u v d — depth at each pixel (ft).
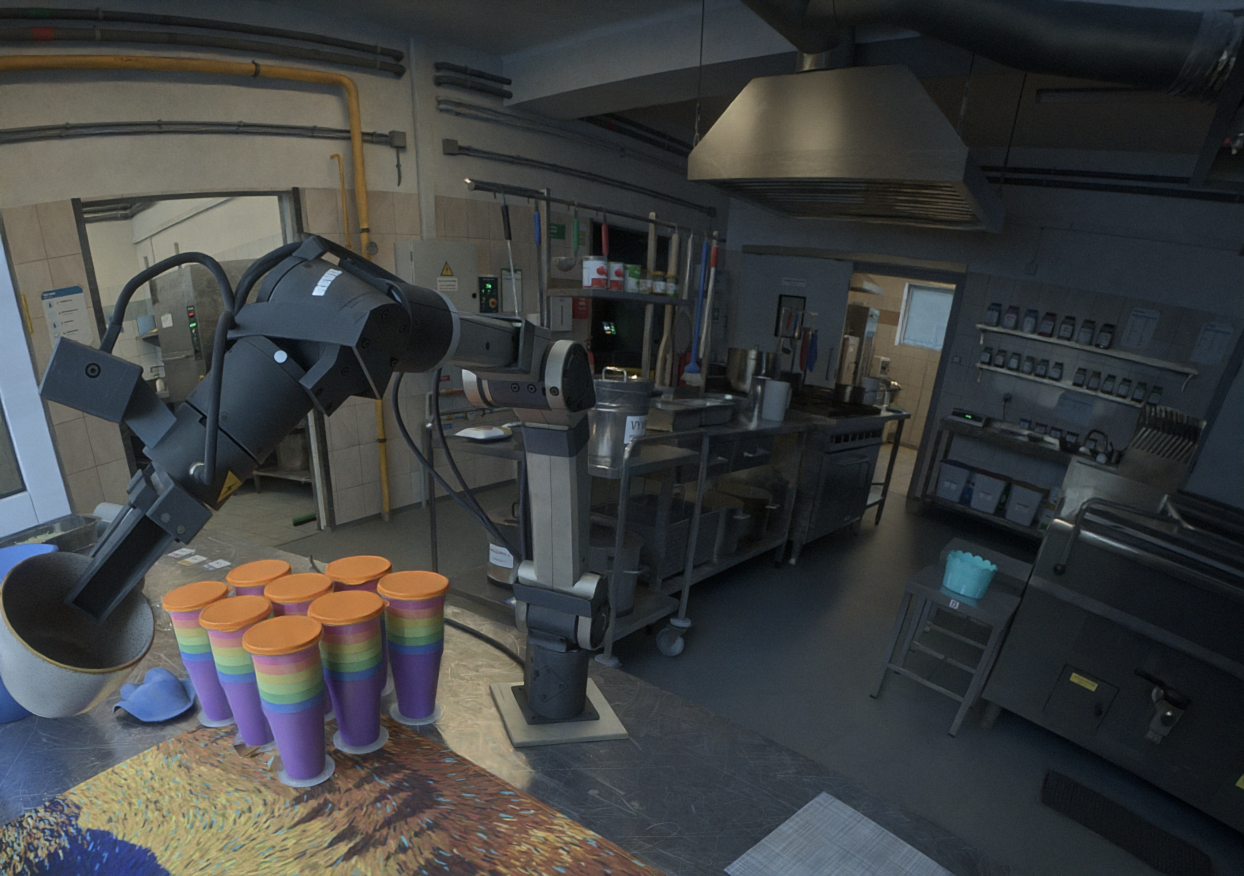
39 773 2.692
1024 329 11.142
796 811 2.167
